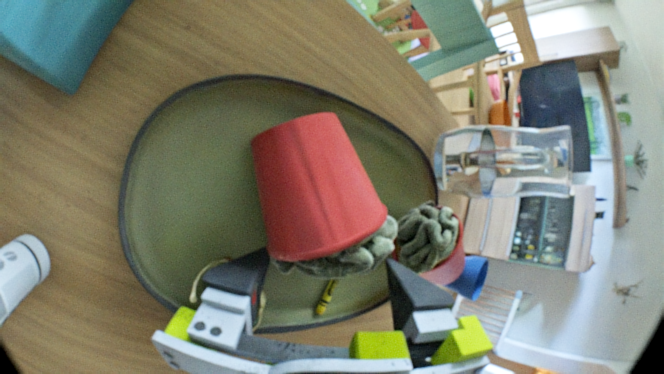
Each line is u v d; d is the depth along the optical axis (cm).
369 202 13.2
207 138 15.1
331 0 22.8
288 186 12.2
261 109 17.5
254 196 17.1
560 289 124.7
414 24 116.9
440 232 21.1
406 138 26.0
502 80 78.2
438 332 8.4
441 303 9.7
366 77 25.4
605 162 126.0
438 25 31.2
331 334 21.9
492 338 146.9
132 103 12.5
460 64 34.4
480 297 191.1
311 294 19.7
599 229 113.4
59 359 5.3
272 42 18.8
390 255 26.3
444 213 21.3
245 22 17.3
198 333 7.1
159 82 13.6
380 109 26.6
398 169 27.1
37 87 7.6
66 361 5.7
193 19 14.8
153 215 12.6
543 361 91.8
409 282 12.0
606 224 108.0
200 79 15.4
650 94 76.3
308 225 11.7
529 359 104.3
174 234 13.4
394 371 6.0
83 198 10.1
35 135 7.7
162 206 13.1
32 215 7.2
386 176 25.8
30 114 7.3
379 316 26.7
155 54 13.3
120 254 11.4
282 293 18.0
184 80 14.7
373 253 13.1
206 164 15.0
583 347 70.7
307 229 11.7
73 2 5.4
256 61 18.0
